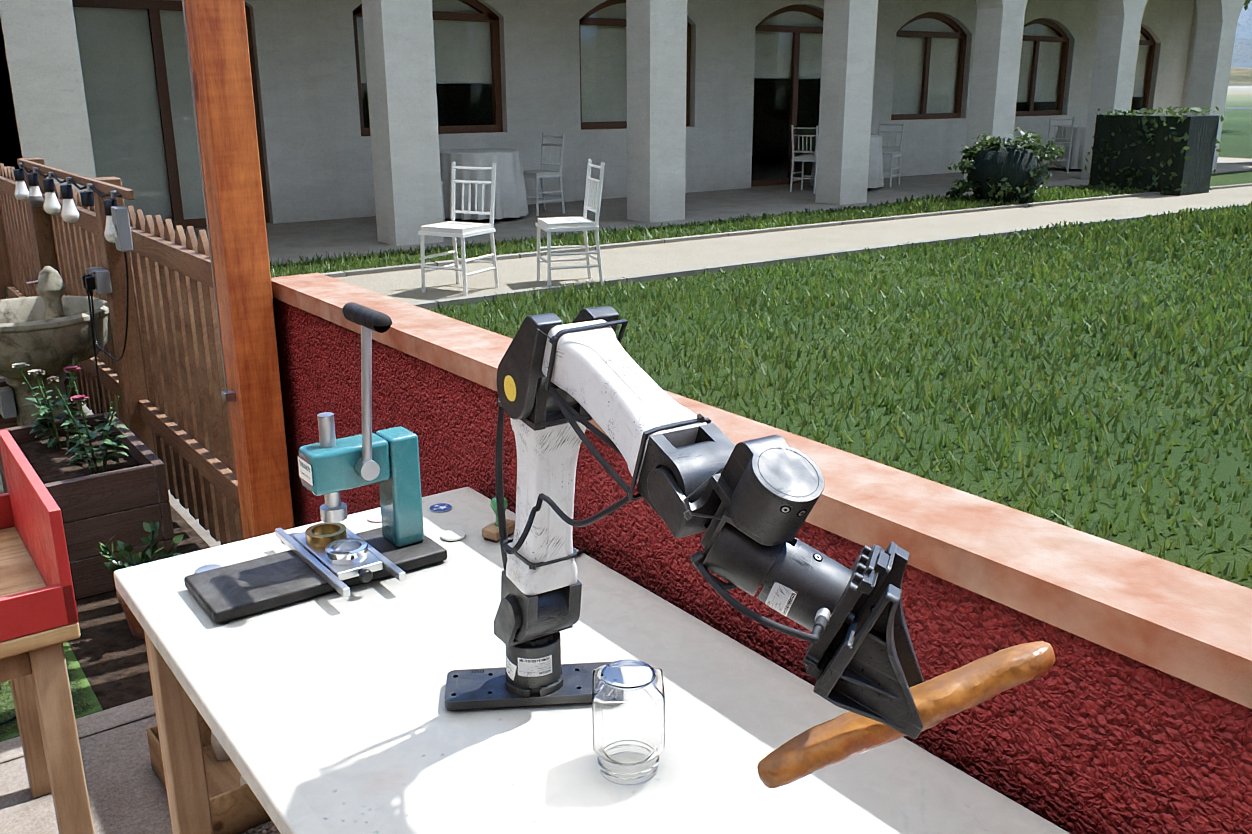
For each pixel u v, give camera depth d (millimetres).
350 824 1030
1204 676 895
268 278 2524
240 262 2477
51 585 1782
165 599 1486
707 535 874
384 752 1141
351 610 1452
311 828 1024
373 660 1325
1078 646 999
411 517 1591
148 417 3779
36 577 1975
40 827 2203
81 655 2874
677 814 1042
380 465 1542
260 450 2604
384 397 2191
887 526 1146
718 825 1026
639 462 912
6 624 1743
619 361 988
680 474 869
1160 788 957
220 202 2423
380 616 1435
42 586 1939
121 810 2254
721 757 1131
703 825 1027
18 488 2030
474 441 1905
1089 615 971
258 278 2510
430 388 2012
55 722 1847
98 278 3678
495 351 1882
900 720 824
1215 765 913
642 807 1053
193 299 3170
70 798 1891
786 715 1206
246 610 1426
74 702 2648
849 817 1037
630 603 1469
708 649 1348
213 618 1406
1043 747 1050
